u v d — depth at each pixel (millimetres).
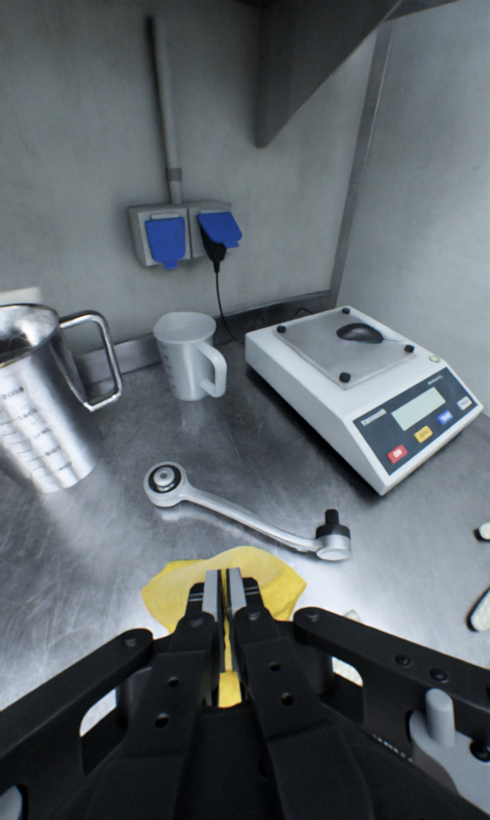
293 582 281
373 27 253
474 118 384
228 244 407
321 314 564
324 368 419
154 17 289
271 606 265
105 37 292
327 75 310
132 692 69
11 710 53
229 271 575
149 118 359
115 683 65
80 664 67
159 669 59
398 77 442
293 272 666
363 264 649
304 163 517
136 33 303
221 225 416
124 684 69
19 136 303
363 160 549
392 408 386
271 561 254
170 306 550
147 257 416
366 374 414
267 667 59
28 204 344
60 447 309
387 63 447
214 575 119
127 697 69
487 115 371
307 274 693
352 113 504
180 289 540
